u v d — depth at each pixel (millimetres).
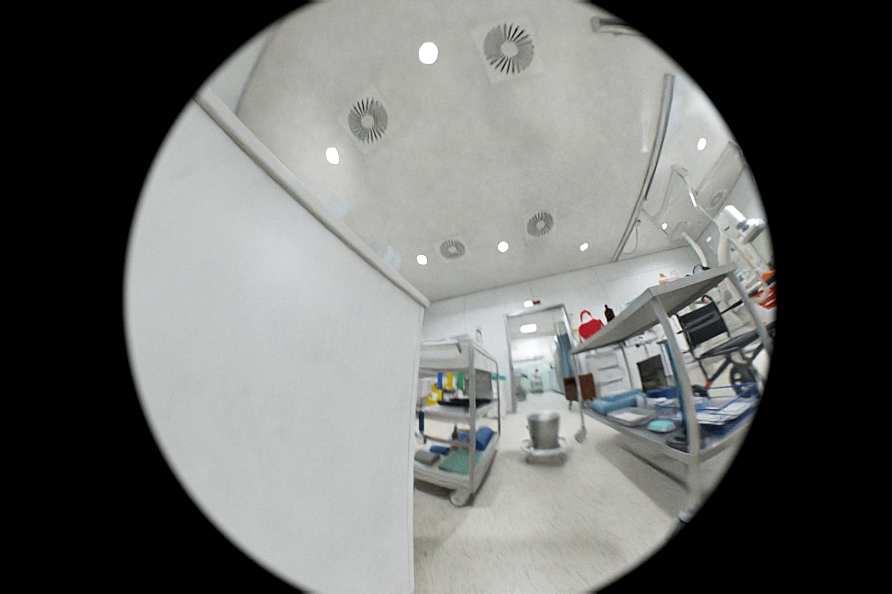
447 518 328
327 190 1716
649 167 890
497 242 2717
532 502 363
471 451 529
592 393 1672
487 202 2052
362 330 213
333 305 177
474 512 360
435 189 1903
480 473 556
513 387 2705
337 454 115
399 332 290
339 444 124
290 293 126
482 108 994
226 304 63
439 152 1461
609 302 2486
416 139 1310
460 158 1524
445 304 4460
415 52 479
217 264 56
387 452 178
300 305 135
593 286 2811
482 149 1408
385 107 944
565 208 1938
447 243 2779
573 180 1527
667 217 1348
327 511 63
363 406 177
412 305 348
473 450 529
